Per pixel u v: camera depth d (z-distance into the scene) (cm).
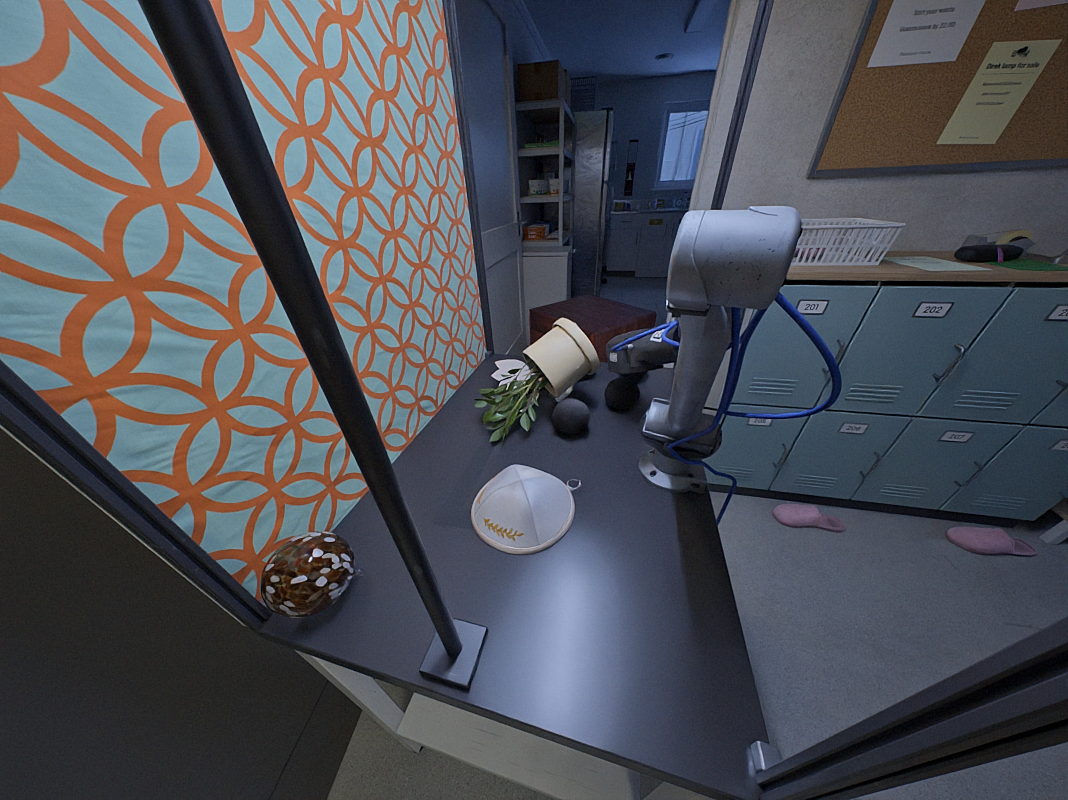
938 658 96.2
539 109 247.7
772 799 26.4
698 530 50.1
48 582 34.4
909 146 99.6
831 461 126.4
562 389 70.4
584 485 58.5
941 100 93.3
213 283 33.4
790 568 120.0
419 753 83.6
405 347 65.0
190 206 31.0
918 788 76.0
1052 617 104.0
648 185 480.5
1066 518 119.8
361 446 18.7
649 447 66.3
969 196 104.0
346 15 44.3
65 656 35.7
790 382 112.3
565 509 52.0
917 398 107.0
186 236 31.0
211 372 34.2
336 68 43.8
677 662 36.3
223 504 36.7
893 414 117.9
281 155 38.3
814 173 106.8
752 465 134.8
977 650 97.5
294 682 66.8
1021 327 90.9
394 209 57.5
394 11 52.3
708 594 42.2
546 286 262.3
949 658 96.1
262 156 11.7
